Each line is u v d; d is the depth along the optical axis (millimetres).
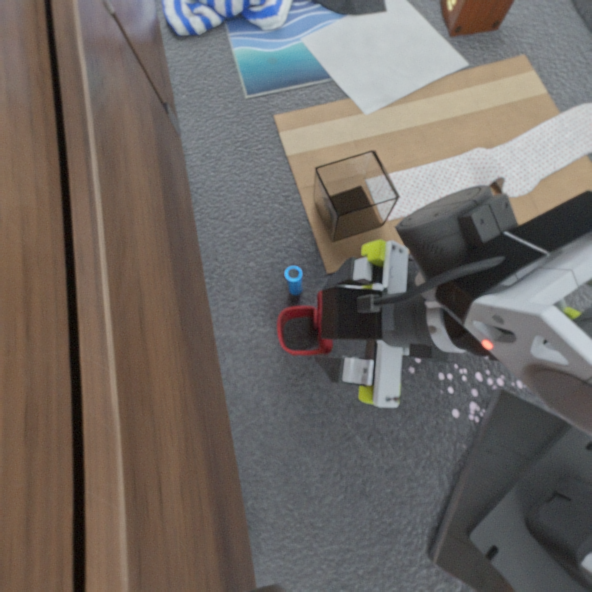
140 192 246
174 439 203
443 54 500
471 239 162
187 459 215
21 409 124
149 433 175
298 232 426
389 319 238
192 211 402
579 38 502
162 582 158
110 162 208
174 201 332
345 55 502
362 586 321
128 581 135
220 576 226
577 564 258
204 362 303
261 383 375
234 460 322
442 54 500
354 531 333
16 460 118
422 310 222
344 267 314
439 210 177
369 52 502
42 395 135
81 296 167
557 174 436
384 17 520
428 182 434
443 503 339
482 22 495
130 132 257
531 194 429
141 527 151
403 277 290
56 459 134
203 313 341
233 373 379
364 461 351
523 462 336
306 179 443
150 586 149
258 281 409
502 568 305
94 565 135
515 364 151
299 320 394
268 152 461
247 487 346
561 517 291
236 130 473
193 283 330
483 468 335
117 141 228
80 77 206
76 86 204
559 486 317
